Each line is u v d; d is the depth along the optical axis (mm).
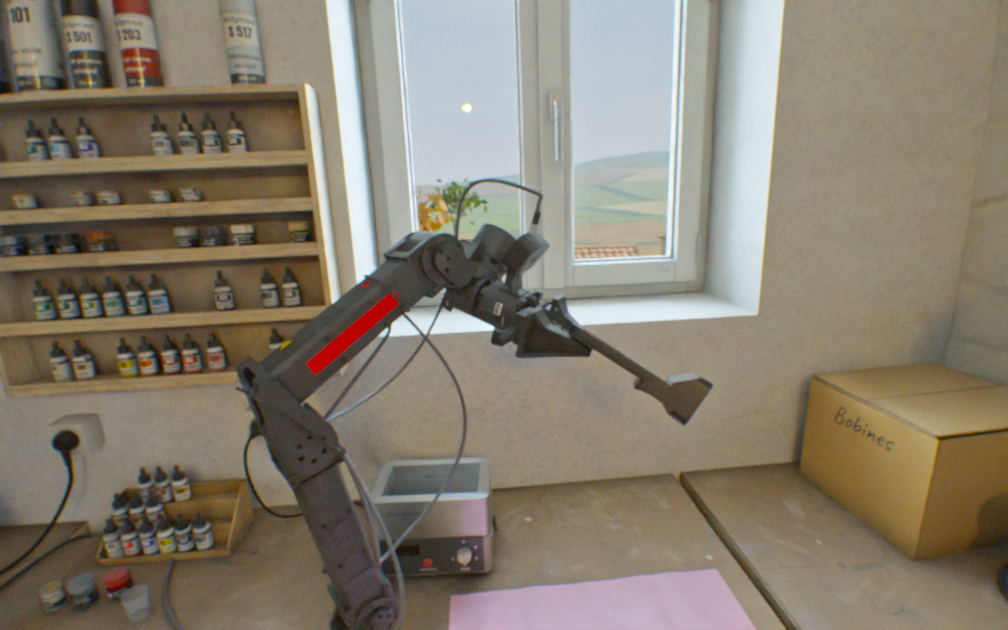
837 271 1019
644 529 920
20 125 812
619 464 1083
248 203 812
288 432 490
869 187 981
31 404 933
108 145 832
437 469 888
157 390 950
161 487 922
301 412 495
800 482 1044
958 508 800
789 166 956
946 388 925
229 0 748
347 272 928
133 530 877
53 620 752
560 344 589
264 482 1017
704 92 1114
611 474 1088
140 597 797
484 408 1021
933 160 979
